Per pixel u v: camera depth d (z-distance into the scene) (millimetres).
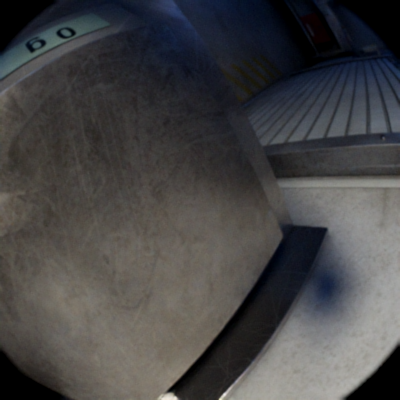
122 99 153
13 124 102
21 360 92
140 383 159
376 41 1987
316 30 2339
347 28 2227
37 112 113
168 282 182
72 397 112
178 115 185
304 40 2938
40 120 115
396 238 272
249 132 345
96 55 134
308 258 353
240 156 235
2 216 101
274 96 1465
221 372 255
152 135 171
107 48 139
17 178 108
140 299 166
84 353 130
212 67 295
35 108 111
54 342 116
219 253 218
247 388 227
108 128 148
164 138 178
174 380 185
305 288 328
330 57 2942
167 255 182
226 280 226
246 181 241
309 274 332
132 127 160
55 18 144
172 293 185
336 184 485
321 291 304
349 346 197
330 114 707
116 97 149
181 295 191
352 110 660
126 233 159
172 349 184
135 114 160
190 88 192
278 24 2322
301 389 184
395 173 370
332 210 432
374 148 382
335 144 473
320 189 510
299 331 269
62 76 120
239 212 235
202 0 1426
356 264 299
